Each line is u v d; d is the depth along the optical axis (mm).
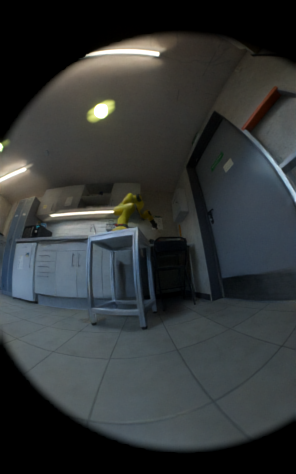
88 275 662
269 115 355
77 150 957
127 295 1109
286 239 578
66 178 1289
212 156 1269
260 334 340
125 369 221
